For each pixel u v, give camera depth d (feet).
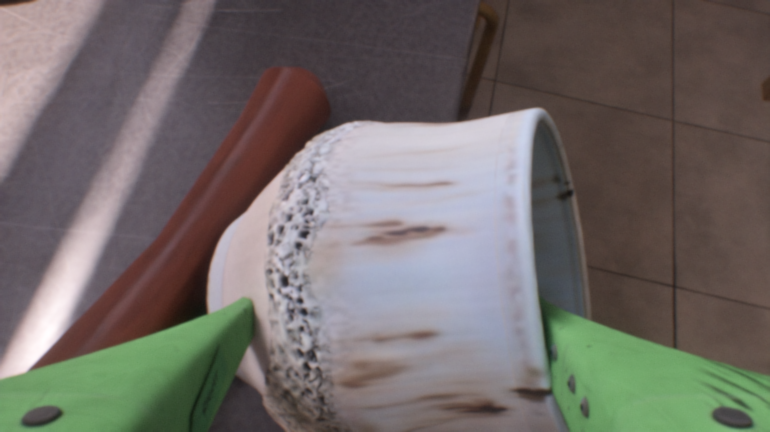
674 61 4.787
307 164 0.492
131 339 0.574
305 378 0.453
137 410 0.281
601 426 0.303
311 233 0.449
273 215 0.473
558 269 0.640
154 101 0.822
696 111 4.579
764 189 4.314
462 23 0.934
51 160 0.769
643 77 4.686
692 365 0.319
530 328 0.392
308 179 0.477
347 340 0.433
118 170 0.771
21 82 0.817
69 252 0.718
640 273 3.936
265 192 0.531
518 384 0.407
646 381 0.297
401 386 0.434
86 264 0.713
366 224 0.441
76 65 0.837
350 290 0.431
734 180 4.327
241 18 0.900
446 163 0.451
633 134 4.433
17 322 0.677
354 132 0.526
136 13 0.887
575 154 4.310
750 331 3.822
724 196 4.259
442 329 0.415
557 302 0.635
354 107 0.846
